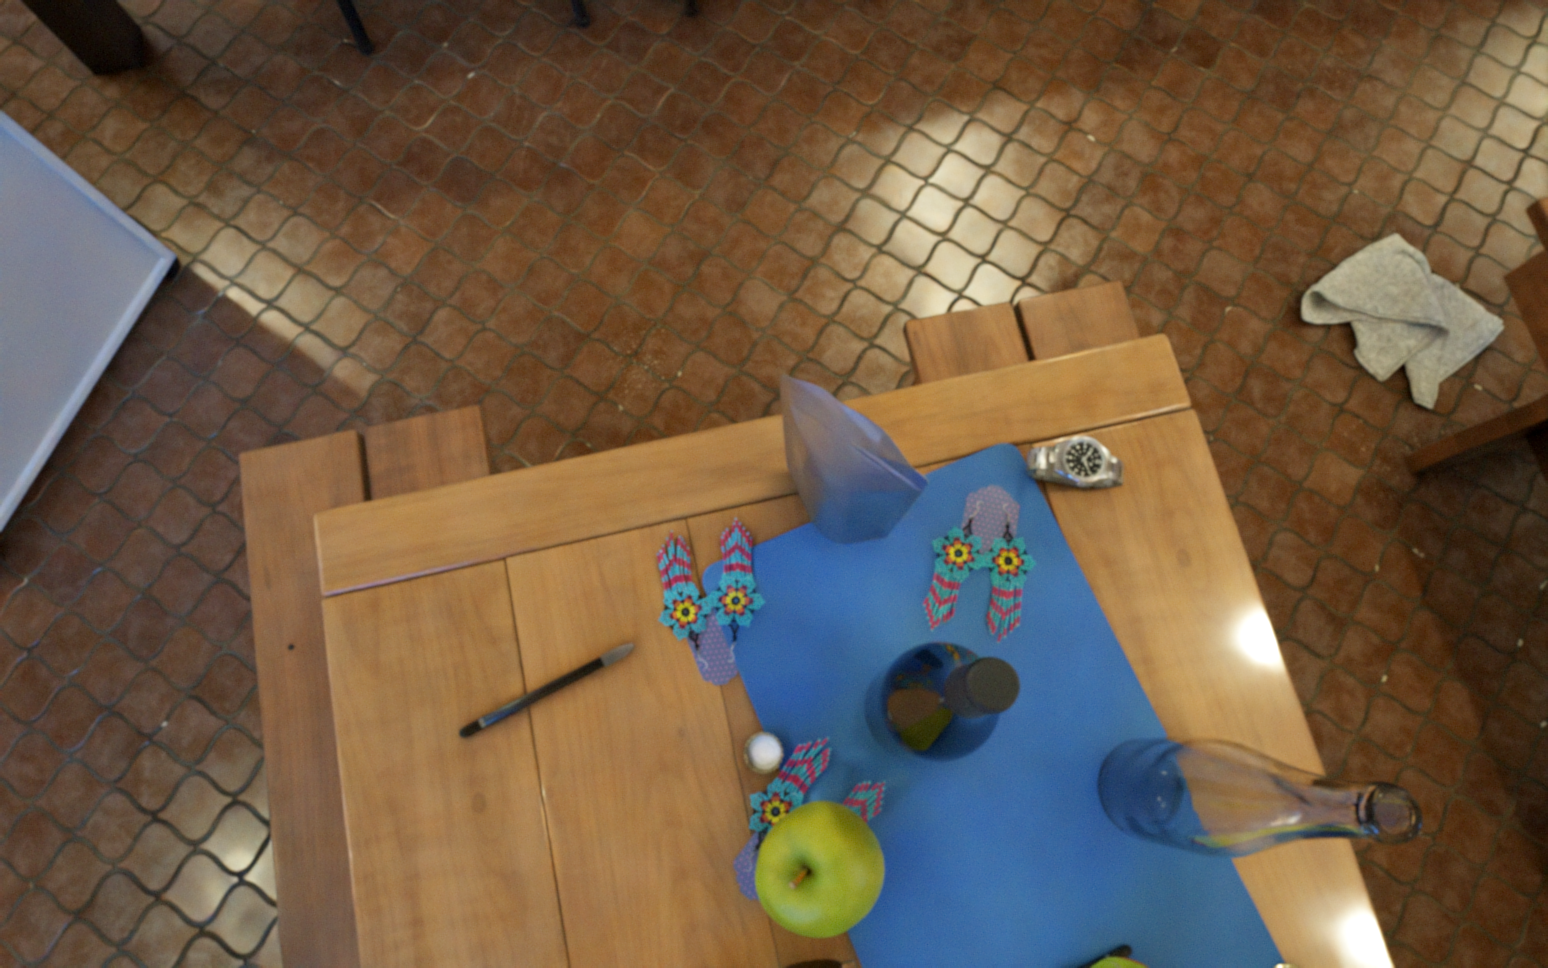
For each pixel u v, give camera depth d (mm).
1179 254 1738
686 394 1647
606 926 740
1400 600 1581
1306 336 1701
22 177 1336
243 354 1647
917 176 1769
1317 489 1627
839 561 816
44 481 1581
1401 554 1601
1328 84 1841
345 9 1715
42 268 1417
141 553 1553
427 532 817
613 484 832
